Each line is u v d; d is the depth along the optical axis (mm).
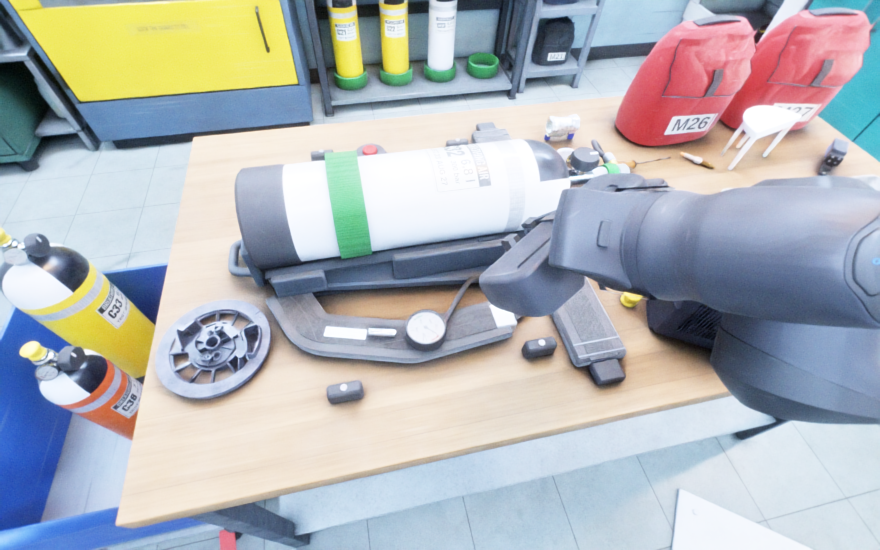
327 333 642
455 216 650
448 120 1046
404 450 572
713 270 265
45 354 779
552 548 1243
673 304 630
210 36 1933
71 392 820
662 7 2859
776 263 236
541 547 1244
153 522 537
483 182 641
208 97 2152
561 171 672
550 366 652
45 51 1846
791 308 240
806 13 888
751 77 967
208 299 710
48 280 869
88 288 940
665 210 303
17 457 996
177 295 714
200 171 907
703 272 271
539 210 677
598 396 625
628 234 318
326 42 2588
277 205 594
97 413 893
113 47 1887
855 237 213
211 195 863
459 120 1047
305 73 2330
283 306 669
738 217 256
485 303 685
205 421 589
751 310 262
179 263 755
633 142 1010
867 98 1933
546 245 409
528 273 366
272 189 598
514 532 1265
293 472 552
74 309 929
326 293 713
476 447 581
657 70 882
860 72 1944
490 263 726
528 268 369
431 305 715
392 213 627
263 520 866
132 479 542
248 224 591
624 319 708
